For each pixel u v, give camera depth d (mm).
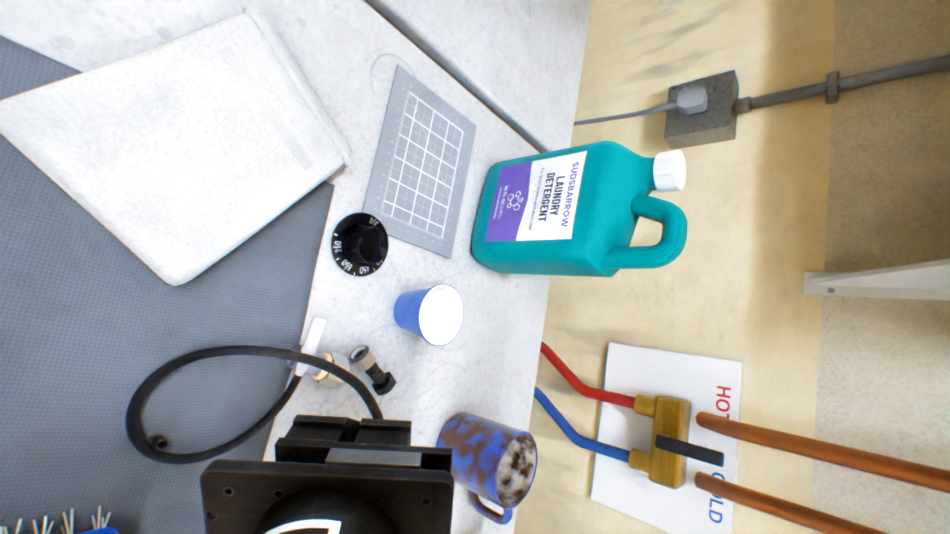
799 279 567
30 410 239
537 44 637
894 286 495
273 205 313
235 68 292
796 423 531
